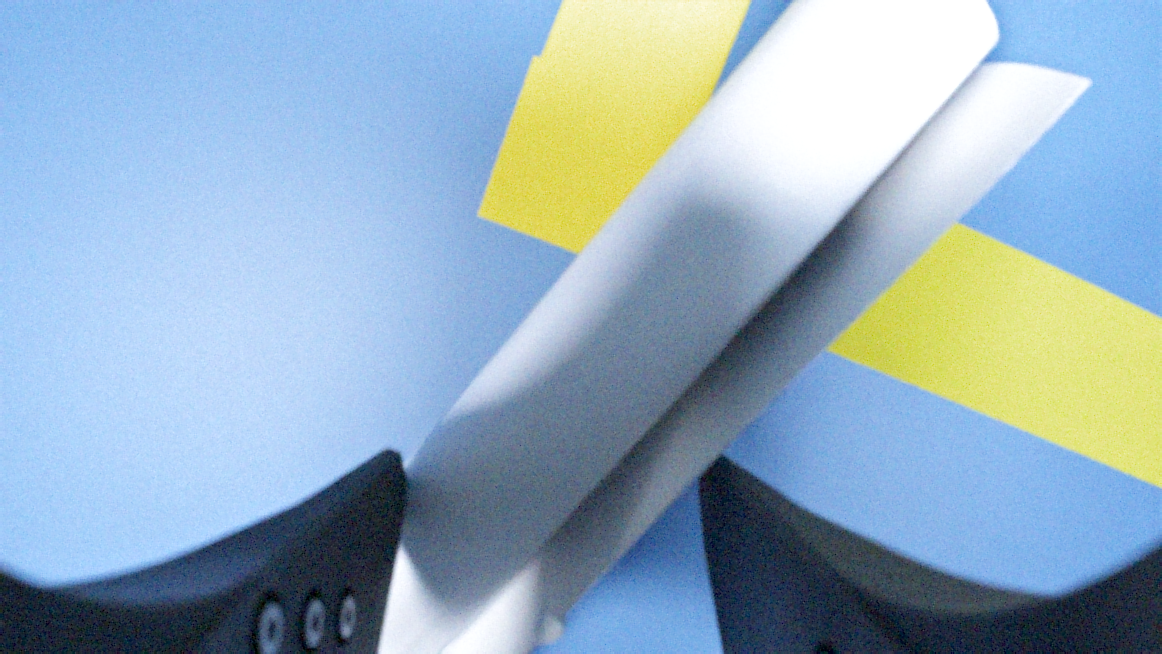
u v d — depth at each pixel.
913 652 0.065
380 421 0.174
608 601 0.176
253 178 0.166
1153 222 0.149
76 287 0.175
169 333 0.175
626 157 0.157
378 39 0.158
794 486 0.167
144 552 0.187
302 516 0.100
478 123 0.159
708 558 0.141
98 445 0.183
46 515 0.189
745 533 0.116
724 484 0.129
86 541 0.189
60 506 0.188
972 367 0.159
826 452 0.165
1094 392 0.157
